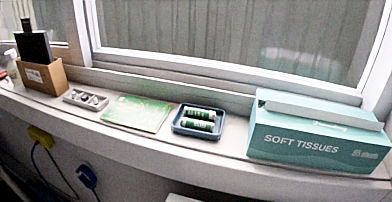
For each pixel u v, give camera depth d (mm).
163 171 300
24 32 312
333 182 222
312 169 238
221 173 263
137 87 366
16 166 849
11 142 616
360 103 292
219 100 331
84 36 365
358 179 220
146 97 370
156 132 293
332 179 226
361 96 287
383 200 210
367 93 274
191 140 285
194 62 360
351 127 220
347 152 212
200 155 268
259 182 253
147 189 391
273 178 242
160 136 289
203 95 334
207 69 351
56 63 338
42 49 320
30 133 402
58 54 394
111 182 431
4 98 378
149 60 375
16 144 594
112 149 311
